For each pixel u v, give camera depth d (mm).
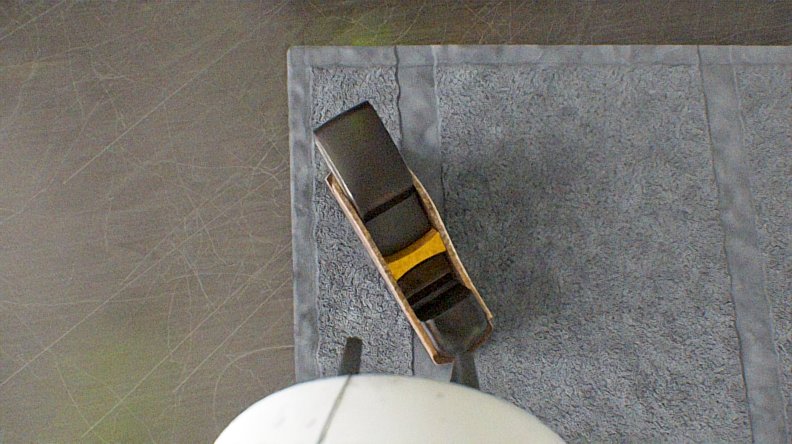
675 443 199
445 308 172
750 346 208
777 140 222
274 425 66
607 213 209
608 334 202
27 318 184
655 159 215
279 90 206
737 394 204
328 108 203
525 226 205
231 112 203
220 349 189
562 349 199
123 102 199
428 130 206
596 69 218
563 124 213
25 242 188
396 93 207
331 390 71
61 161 193
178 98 201
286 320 193
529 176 208
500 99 211
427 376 192
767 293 212
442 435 62
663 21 229
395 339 193
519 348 197
